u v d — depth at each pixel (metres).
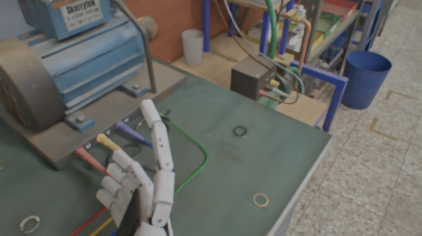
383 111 1.891
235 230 0.385
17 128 0.492
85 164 0.468
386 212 1.343
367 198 1.399
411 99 1.989
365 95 1.813
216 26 1.323
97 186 0.436
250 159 0.477
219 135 0.518
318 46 1.430
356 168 1.537
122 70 0.516
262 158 0.478
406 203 1.379
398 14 3.119
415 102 1.964
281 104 0.973
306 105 0.969
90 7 0.433
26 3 0.418
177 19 1.101
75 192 0.428
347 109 1.905
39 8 0.401
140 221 0.269
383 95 2.022
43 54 0.410
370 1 2.066
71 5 0.409
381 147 1.651
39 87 0.402
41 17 0.412
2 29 0.637
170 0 1.032
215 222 0.393
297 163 0.471
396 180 1.479
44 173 0.454
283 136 0.517
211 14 1.257
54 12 0.395
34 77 0.397
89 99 0.505
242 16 1.469
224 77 1.093
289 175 0.453
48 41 0.432
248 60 0.775
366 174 1.507
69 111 0.482
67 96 0.448
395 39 2.671
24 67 0.392
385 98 1.996
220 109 0.572
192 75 0.663
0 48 0.393
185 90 0.619
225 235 0.379
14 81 0.382
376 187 1.447
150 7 0.973
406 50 2.514
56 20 0.402
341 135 1.723
